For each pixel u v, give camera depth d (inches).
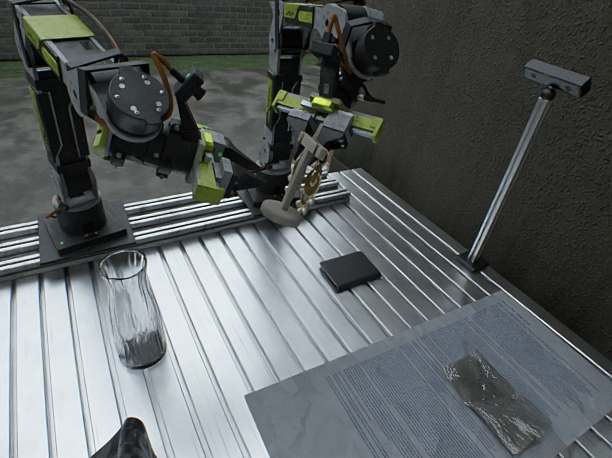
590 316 49.15
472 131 58.94
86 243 32.00
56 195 31.50
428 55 63.02
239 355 27.11
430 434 23.92
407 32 65.79
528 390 27.21
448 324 31.55
